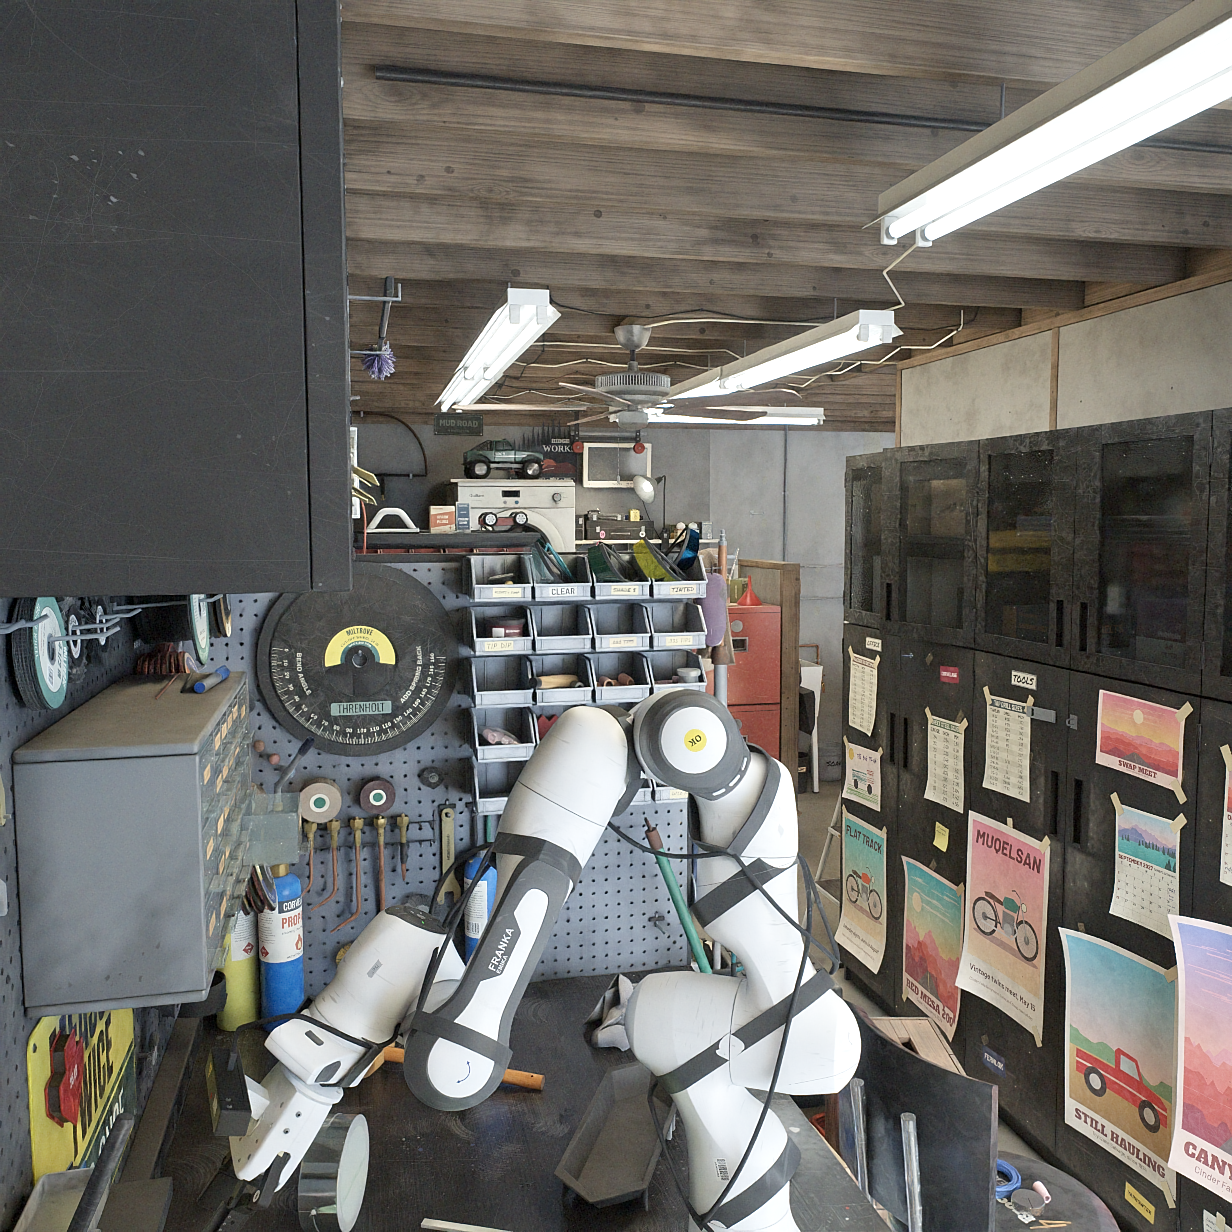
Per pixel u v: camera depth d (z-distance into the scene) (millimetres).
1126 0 1739
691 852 2151
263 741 1941
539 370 5209
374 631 1957
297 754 1867
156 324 610
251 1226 1373
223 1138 1569
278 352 627
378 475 6937
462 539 3749
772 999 1125
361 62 1857
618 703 2078
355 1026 1095
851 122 2072
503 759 1909
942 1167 1547
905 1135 1561
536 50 1924
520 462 6409
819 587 7764
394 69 1837
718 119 2011
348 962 1117
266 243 620
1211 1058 2398
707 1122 1148
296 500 635
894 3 1647
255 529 631
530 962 1078
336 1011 1099
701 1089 1151
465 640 2003
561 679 1951
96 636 1047
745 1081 1141
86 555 611
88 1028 1241
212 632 1571
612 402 3911
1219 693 2389
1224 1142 2375
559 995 2035
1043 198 2628
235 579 631
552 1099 1671
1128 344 3369
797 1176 1473
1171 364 3195
